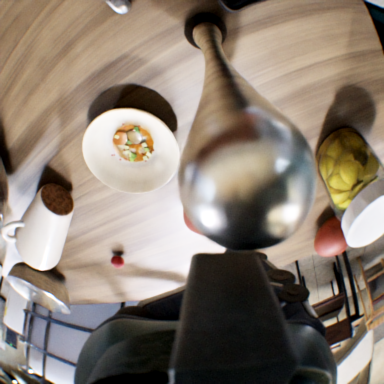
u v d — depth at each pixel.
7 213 0.357
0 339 3.339
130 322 0.052
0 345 3.168
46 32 0.161
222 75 0.055
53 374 0.679
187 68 0.202
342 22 0.142
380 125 0.216
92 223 0.355
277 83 0.206
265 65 0.195
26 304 2.816
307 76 0.196
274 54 0.186
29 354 0.727
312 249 0.395
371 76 0.176
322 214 0.330
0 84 0.189
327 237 0.304
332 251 0.301
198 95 0.220
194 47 0.188
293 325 0.050
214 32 0.126
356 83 0.188
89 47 0.182
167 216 0.336
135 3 0.155
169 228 0.354
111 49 0.186
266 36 0.174
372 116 0.211
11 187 0.309
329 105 0.214
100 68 0.199
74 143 0.257
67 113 0.230
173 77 0.208
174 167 0.245
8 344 3.319
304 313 0.063
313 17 0.149
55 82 0.204
